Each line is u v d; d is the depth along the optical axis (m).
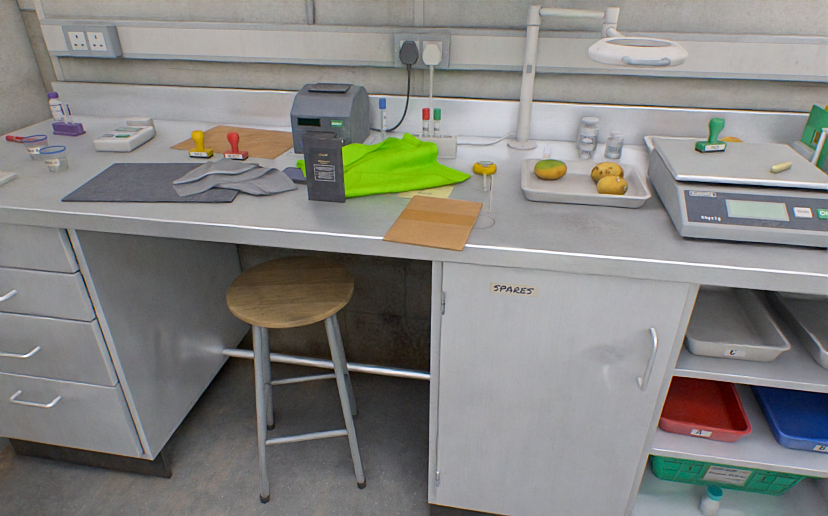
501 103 1.495
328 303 1.320
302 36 1.496
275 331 2.091
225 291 1.853
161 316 1.510
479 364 1.139
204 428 1.792
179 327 1.601
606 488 1.250
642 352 1.056
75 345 1.326
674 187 1.041
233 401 1.899
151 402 1.499
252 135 1.553
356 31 1.466
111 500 1.557
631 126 1.466
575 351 1.082
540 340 1.083
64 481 1.612
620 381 1.098
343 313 1.992
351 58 1.502
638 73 1.397
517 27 1.426
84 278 1.241
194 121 1.682
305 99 1.368
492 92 1.517
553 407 1.161
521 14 1.410
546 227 1.042
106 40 1.552
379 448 1.722
